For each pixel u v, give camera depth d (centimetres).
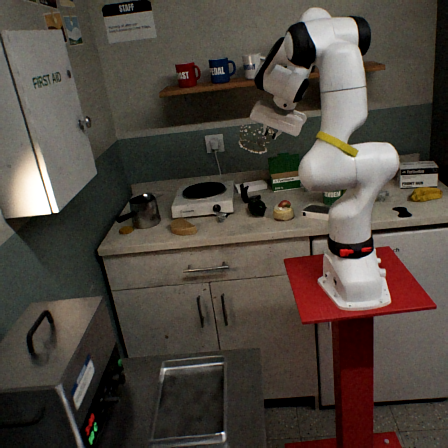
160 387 99.2
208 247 167.6
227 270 171.1
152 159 215.4
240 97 202.8
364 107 109.1
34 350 81.8
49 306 96.2
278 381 191.3
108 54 197.5
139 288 176.1
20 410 75.4
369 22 189.1
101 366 91.3
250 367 102.4
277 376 190.3
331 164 110.6
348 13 188.0
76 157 125.9
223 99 203.4
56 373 76.0
